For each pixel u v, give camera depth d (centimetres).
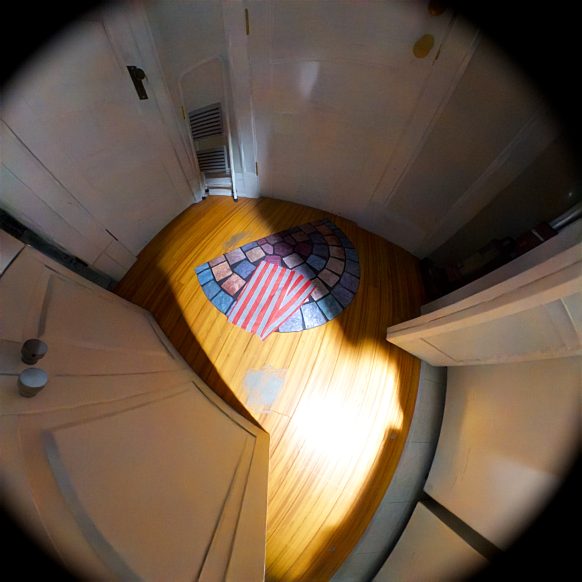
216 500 7.5
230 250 66.7
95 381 10.3
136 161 38.2
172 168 59.8
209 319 51.1
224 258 63.3
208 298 54.1
